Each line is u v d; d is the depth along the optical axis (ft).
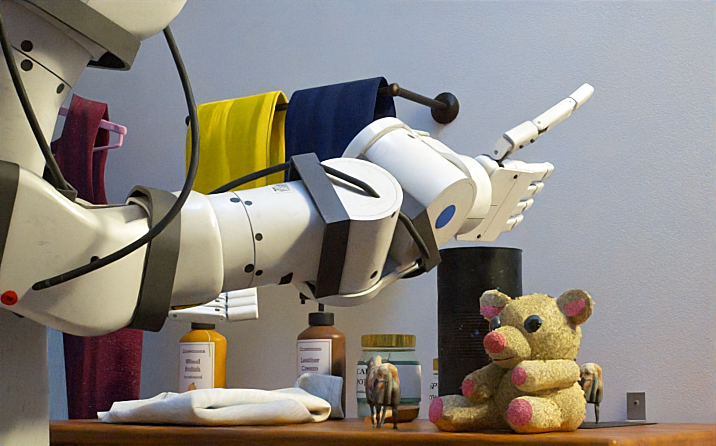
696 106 4.973
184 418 4.429
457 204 3.455
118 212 3.023
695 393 4.857
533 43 5.405
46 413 3.149
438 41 5.675
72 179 6.368
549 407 3.803
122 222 2.911
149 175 6.586
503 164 3.773
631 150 5.106
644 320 5.002
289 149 5.462
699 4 5.009
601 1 5.248
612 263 5.102
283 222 3.133
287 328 5.983
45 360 3.159
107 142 6.373
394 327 5.650
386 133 3.478
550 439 3.577
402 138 3.467
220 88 6.373
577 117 5.254
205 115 5.766
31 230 2.768
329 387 5.259
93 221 2.839
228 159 5.616
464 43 5.598
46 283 2.782
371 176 3.312
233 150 5.615
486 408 3.949
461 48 5.604
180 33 6.567
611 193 5.135
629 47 5.157
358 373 5.181
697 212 4.926
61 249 2.803
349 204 3.206
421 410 5.528
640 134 5.091
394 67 5.794
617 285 5.080
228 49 6.370
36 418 3.122
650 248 5.018
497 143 3.735
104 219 2.873
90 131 6.308
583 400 3.960
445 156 3.607
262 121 5.551
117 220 2.904
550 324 3.892
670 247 4.973
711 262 4.875
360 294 3.345
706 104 4.951
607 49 5.210
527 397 3.754
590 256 5.158
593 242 5.157
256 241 3.100
